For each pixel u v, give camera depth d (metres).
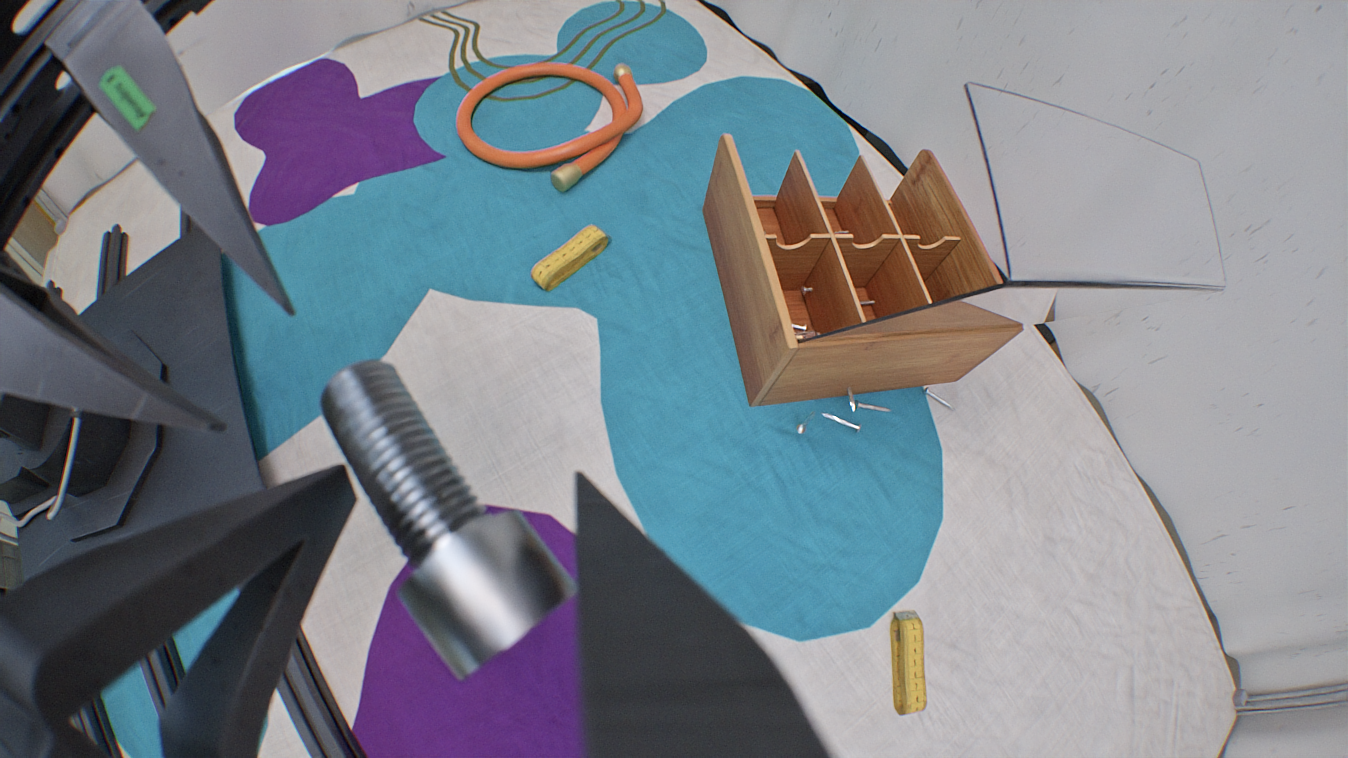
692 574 0.385
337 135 0.523
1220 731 0.351
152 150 0.057
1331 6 0.103
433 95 0.566
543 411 0.422
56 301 0.064
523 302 0.460
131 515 0.286
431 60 0.598
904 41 0.512
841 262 0.413
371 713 0.304
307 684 0.280
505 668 0.337
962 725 0.354
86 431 0.251
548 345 0.446
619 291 0.478
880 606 0.392
